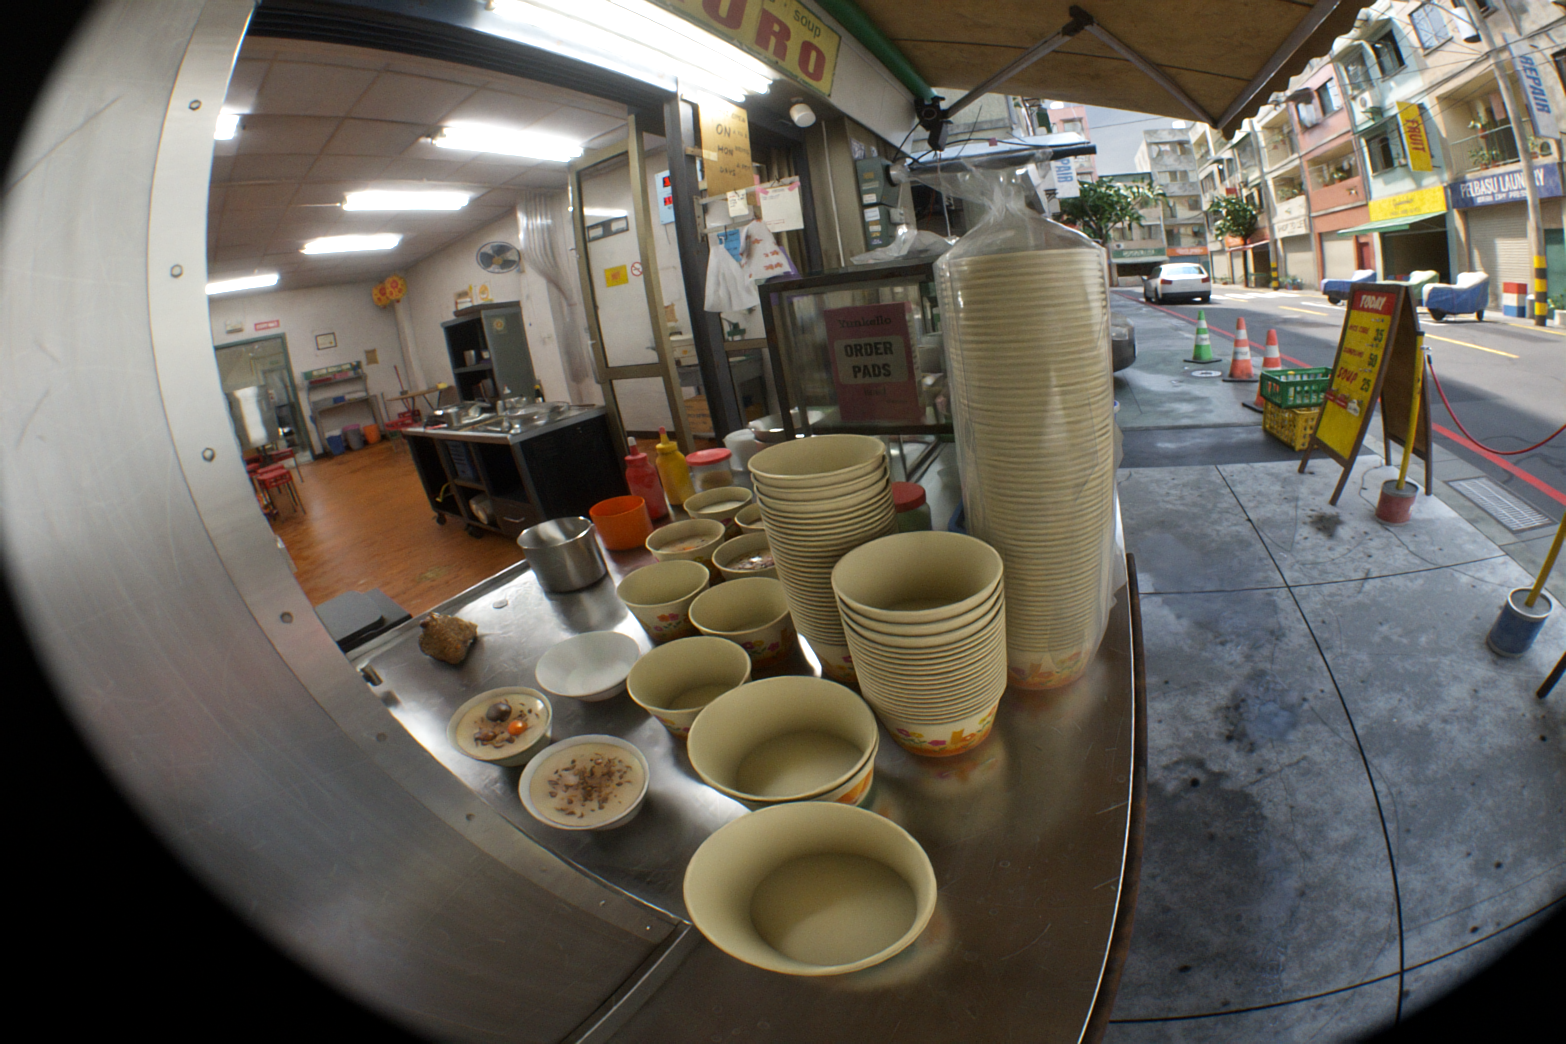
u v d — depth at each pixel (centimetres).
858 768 27.7
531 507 204.8
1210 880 45.8
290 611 8.0
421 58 107.8
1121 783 29.0
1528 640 59.4
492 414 253.1
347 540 223.8
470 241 497.1
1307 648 106.1
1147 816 68.2
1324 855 40.2
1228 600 139.9
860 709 35.1
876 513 44.4
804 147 284.8
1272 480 221.1
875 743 31.1
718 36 157.4
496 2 95.1
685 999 9.1
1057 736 36.2
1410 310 153.4
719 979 11.6
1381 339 166.0
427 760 10.0
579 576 68.3
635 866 21.9
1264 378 277.7
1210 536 183.3
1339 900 26.7
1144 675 47.0
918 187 639.2
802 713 38.5
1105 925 15.2
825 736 37.9
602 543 83.5
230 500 7.1
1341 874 33.1
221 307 330.7
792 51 201.2
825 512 41.6
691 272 203.8
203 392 6.6
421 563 203.5
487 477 217.5
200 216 5.9
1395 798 45.1
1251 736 82.3
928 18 227.2
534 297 452.3
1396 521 149.6
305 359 466.5
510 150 281.7
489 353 288.6
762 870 21.8
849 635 34.4
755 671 49.9
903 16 230.1
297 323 452.2
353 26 64.6
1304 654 104.1
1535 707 41.6
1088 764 32.0
